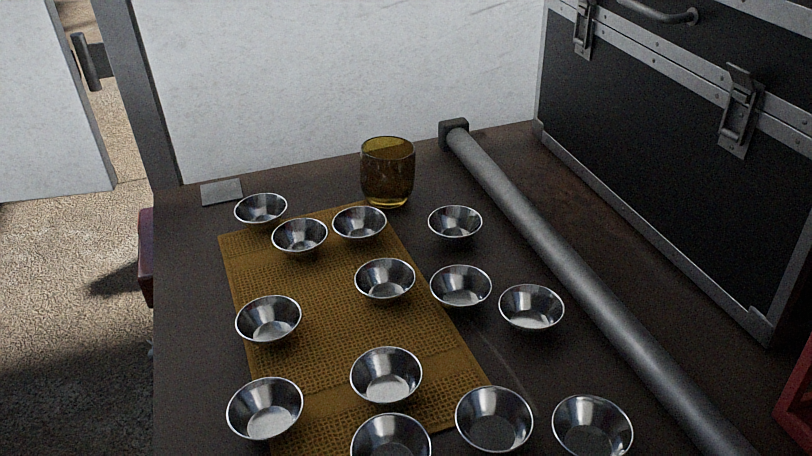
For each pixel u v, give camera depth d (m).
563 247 0.764
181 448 0.605
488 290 0.733
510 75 1.062
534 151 1.035
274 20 0.891
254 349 0.700
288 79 0.946
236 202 0.943
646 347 0.633
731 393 0.636
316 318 0.736
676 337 0.698
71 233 1.679
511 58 1.045
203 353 0.702
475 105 1.074
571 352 0.686
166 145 0.939
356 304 0.752
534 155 1.025
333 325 0.726
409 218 0.896
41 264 1.577
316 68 0.950
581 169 0.945
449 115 1.069
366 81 0.987
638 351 0.634
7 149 0.895
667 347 0.687
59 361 1.315
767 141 0.611
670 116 0.734
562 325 0.719
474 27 0.993
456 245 0.832
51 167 0.921
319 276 0.795
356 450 0.568
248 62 0.913
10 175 0.918
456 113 1.071
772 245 0.633
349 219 0.866
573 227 0.866
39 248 1.631
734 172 0.660
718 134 0.670
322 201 0.937
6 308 1.451
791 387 0.578
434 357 0.682
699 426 0.564
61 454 1.135
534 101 1.107
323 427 0.615
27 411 1.215
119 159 1.991
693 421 0.570
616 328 0.662
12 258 1.601
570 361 0.676
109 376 1.278
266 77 0.933
